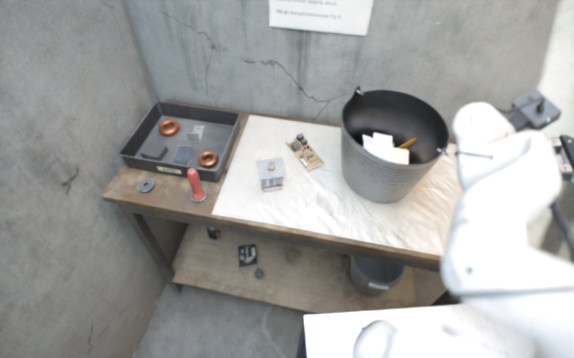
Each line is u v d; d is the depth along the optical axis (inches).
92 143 39.39
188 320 61.42
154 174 41.92
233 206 38.53
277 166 38.88
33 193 31.96
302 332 37.47
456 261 13.10
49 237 34.67
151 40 45.27
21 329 32.64
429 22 35.93
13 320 31.58
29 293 33.04
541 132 43.01
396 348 12.88
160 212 40.33
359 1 35.66
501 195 15.45
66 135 35.17
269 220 37.23
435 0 34.22
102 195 39.55
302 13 37.93
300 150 44.71
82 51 35.88
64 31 33.13
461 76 39.69
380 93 40.24
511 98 40.41
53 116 33.14
